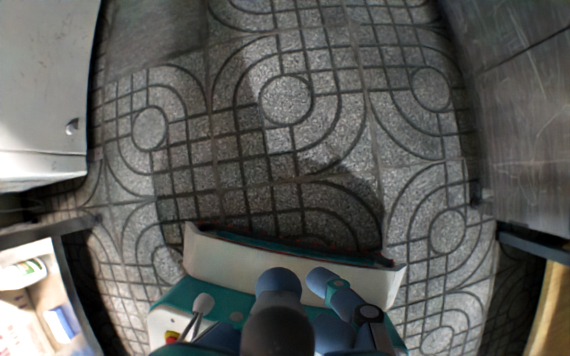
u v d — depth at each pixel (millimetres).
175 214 510
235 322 72
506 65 258
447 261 470
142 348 547
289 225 492
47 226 338
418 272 476
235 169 495
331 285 106
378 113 468
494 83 300
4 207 457
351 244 485
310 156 483
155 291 527
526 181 262
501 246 455
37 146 306
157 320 269
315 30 468
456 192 462
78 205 537
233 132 491
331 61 470
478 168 442
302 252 431
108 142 518
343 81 470
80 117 435
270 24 474
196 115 496
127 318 543
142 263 525
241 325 71
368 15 456
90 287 551
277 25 473
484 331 466
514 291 454
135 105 507
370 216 479
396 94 463
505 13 217
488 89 321
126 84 507
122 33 503
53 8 290
